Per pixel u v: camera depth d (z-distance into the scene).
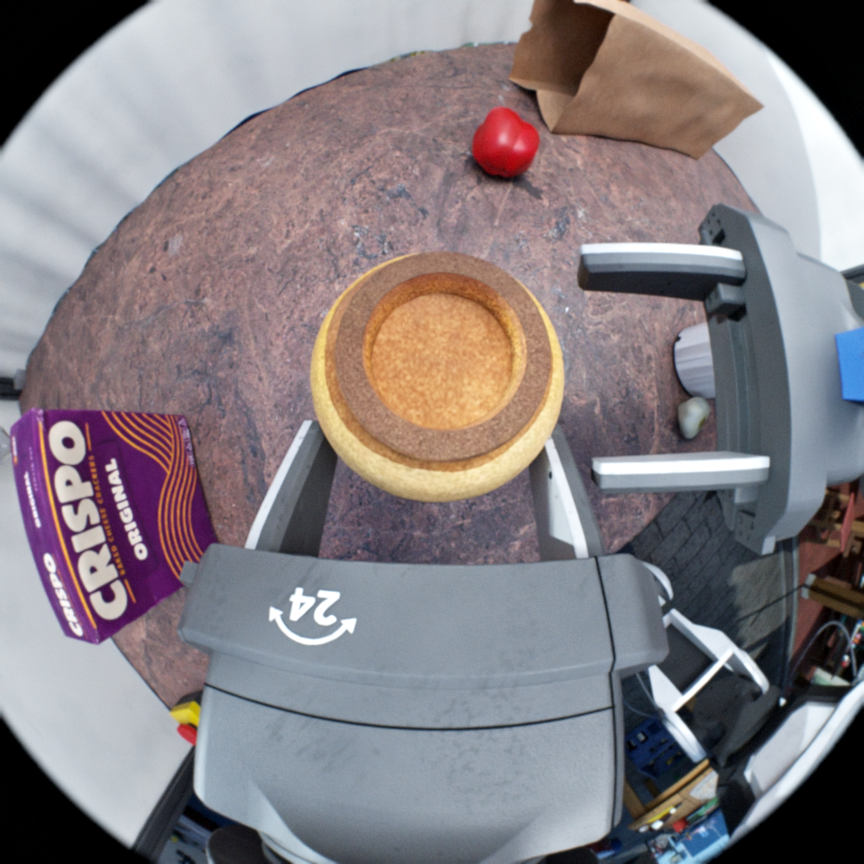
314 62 0.263
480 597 0.058
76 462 0.147
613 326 0.338
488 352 0.090
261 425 0.323
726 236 0.075
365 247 0.325
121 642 0.312
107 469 0.184
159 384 0.316
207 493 0.321
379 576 0.062
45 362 0.299
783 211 0.293
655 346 0.341
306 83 0.304
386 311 0.086
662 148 0.343
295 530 0.091
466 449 0.078
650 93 0.204
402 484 0.094
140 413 0.238
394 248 0.327
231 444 0.321
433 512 0.332
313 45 0.225
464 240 0.330
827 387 0.052
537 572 0.061
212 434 0.320
